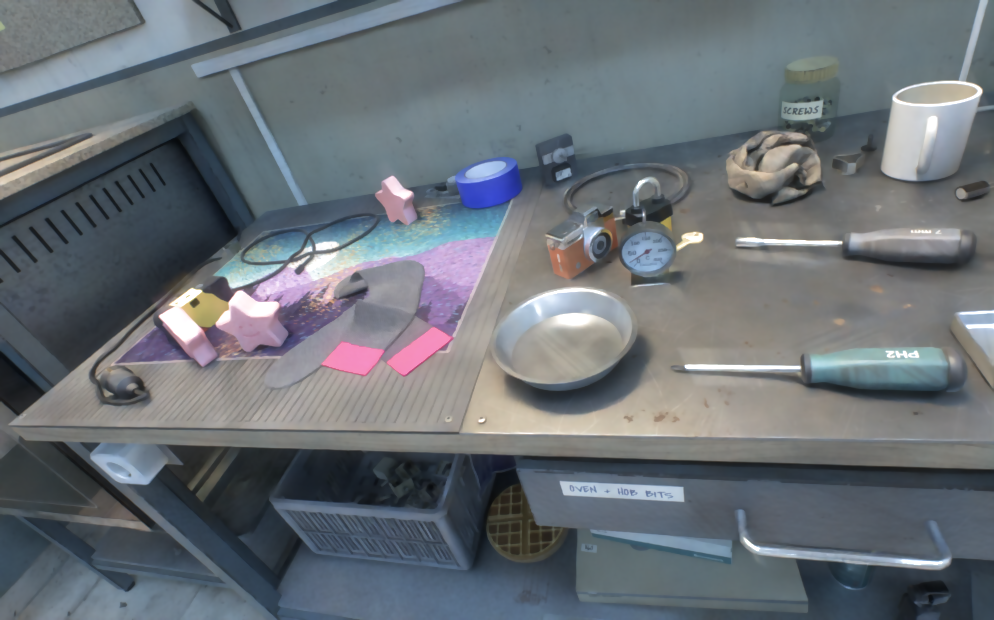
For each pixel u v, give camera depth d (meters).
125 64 1.070
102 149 0.894
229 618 1.352
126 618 1.433
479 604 0.986
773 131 0.685
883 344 0.440
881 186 0.633
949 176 0.613
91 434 0.673
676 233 0.668
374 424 0.524
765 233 0.616
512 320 0.555
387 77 0.962
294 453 1.487
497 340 0.527
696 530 0.521
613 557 0.948
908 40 0.754
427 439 0.505
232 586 1.023
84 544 1.396
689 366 0.467
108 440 0.672
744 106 0.857
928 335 0.435
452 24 0.880
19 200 0.784
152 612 1.427
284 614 1.086
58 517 1.054
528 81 0.910
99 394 0.705
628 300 0.580
